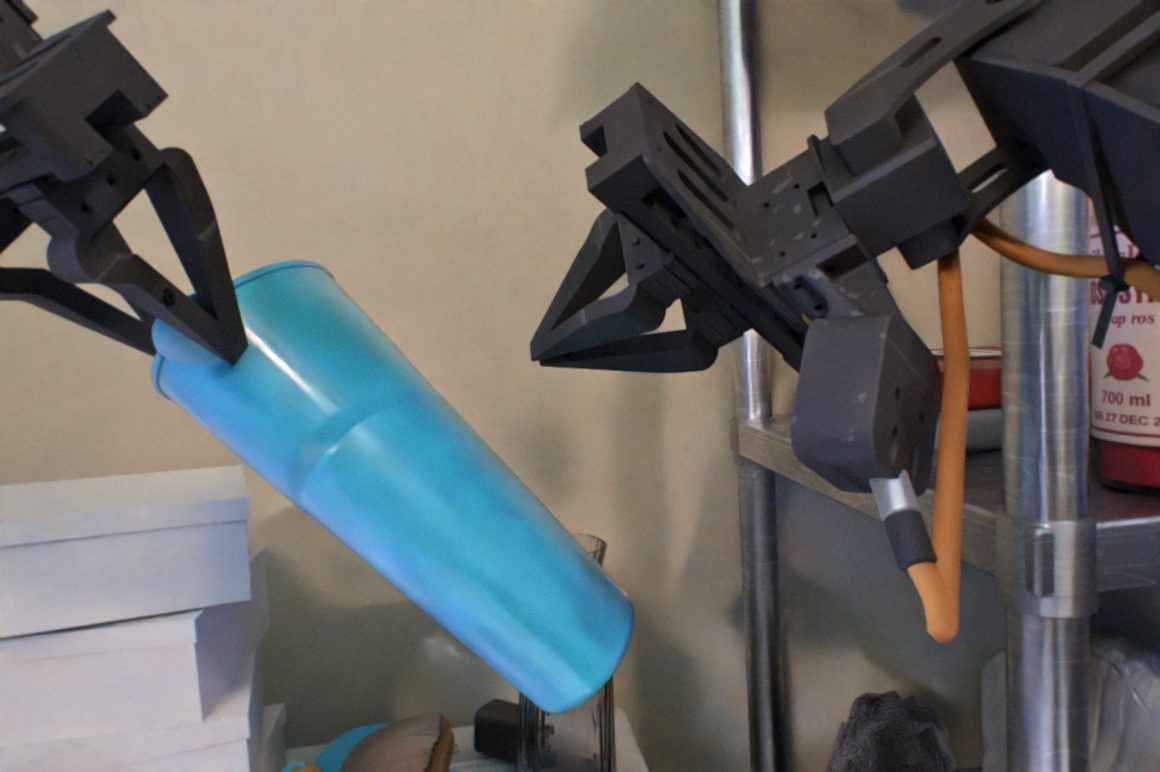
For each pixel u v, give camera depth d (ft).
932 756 2.217
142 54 2.468
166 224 0.913
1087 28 0.690
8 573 1.556
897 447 0.755
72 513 1.598
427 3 2.569
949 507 0.742
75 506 1.676
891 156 0.811
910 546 0.721
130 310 2.523
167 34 2.473
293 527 2.643
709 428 2.808
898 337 0.764
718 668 2.884
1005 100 0.785
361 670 2.711
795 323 0.969
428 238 2.627
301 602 2.666
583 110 2.662
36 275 0.957
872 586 2.939
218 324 0.966
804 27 2.739
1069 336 1.243
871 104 0.819
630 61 2.669
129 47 2.462
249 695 1.798
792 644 2.915
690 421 2.796
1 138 0.880
